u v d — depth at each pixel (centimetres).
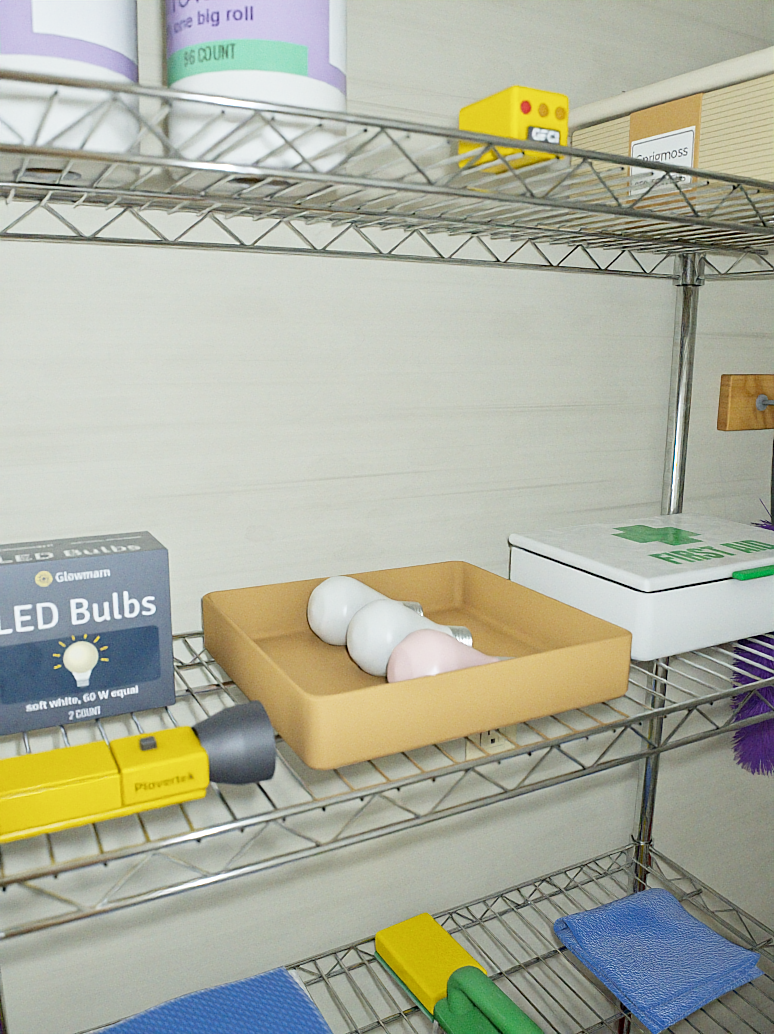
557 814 103.4
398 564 85.6
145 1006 81.5
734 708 109.0
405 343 81.2
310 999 72.9
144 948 80.2
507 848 100.5
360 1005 94.4
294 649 69.5
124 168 50.0
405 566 86.0
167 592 57.5
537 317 87.9
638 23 87.0
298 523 79.5
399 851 92.7
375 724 51.0
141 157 35.5
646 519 89.3
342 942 91.4
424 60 76.6
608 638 62.8
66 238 62.3
